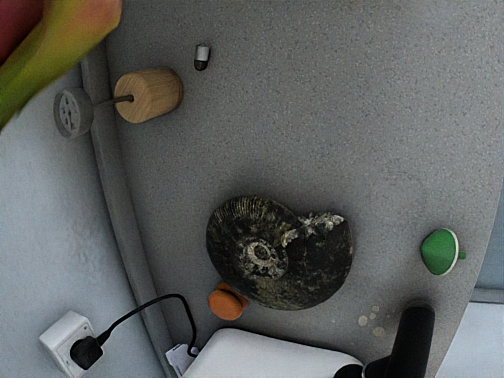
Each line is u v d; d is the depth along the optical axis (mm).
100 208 489
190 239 492
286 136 369
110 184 468
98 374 481
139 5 374
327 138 351
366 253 384
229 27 343
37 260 381
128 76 347
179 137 428
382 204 353
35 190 375
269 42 333
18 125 338
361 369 364
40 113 368
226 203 398
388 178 339
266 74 350
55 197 407
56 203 409
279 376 420
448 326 372
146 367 608
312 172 373
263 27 329
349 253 352
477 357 882
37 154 372
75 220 444
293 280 379
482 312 1073
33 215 374
